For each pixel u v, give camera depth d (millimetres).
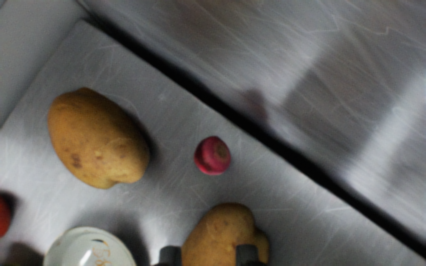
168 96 464
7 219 444
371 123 188
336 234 424
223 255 363
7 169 474
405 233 447
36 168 470
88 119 394
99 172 398
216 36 234
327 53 151
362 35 119
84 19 489
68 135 393
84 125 392
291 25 150
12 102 510
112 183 412
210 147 416
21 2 416
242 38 205
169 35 322
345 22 120
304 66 181
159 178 453
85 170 399
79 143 390
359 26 116
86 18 543
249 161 445
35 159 471
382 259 415
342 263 420
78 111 399
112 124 400
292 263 425
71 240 422
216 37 236
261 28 174
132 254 415
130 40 518
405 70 119
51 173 467
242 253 250
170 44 356
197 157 420
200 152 417
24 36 455
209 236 374
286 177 438
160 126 460
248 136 448
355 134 225
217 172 420
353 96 173
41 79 484
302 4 128
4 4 395
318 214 429
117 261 430
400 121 160
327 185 540
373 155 238
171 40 336
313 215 430
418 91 125
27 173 470
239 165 445
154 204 449
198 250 372
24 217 464
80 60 481
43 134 474
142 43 470
